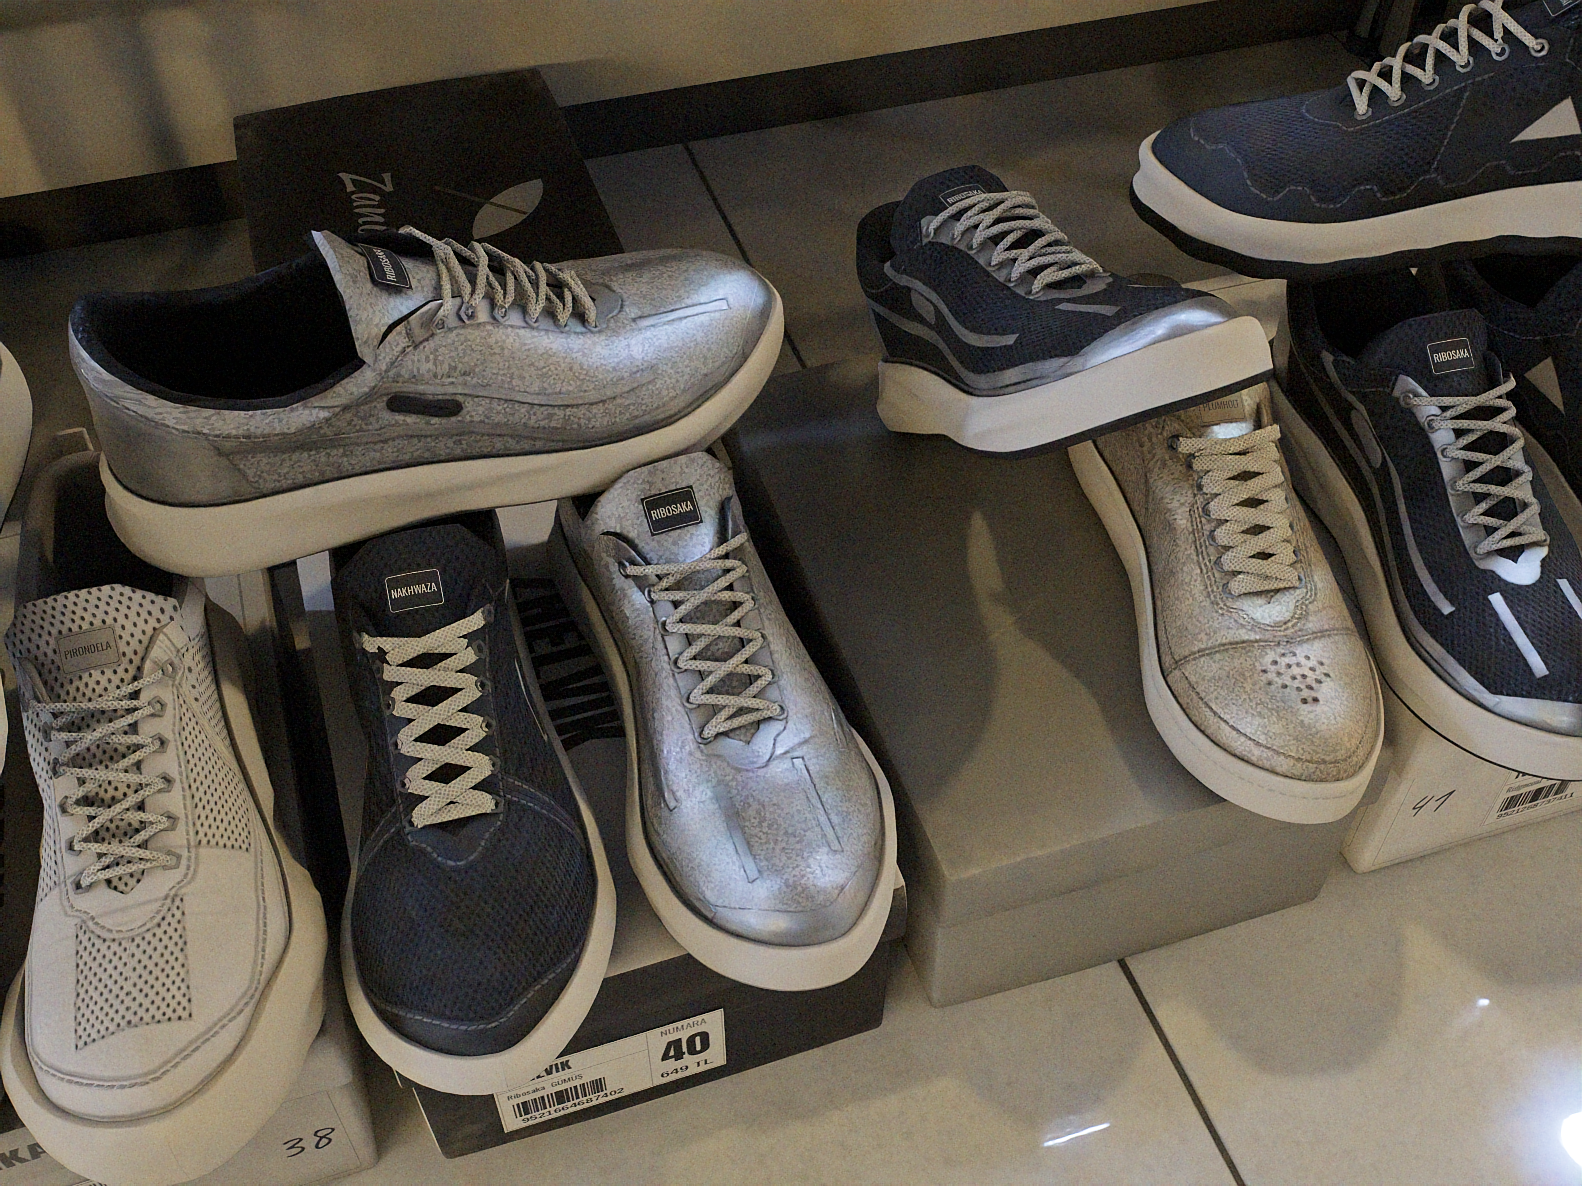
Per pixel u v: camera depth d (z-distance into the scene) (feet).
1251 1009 2.385
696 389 2.089
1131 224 3.861
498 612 2.032
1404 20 4.247
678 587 2.021
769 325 2.173
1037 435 1.965
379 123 3.408
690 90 4.020
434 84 3.520
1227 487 2.191
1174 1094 2.290
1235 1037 2.353
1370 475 2.368
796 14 3.892
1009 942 2.282
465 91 3.501
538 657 2.340
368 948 1.857
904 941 2.433
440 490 1.998
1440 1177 2.204
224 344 1.945
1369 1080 2.305
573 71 3.811
